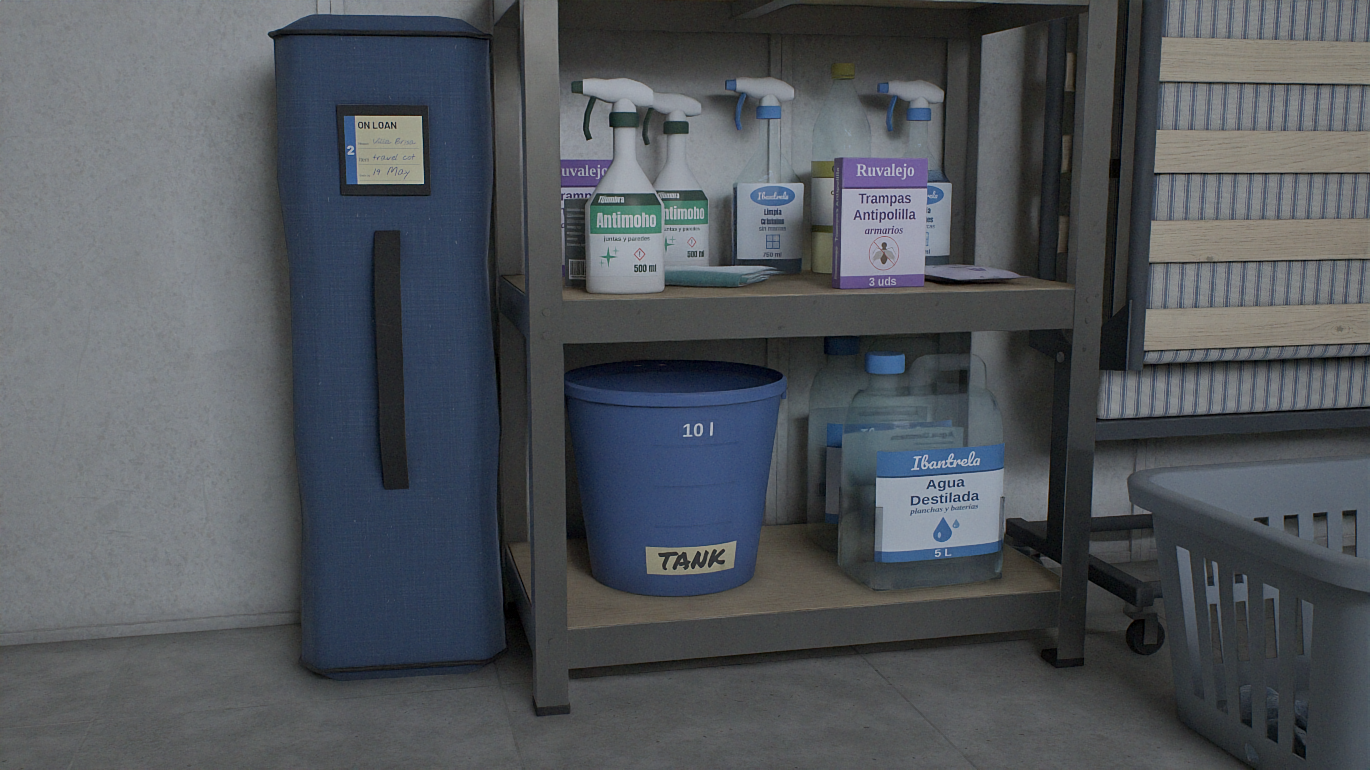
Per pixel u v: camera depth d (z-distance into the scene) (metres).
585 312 1.429
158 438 1.722
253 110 1.684
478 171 1.505
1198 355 1.688
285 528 1.778
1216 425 1.804
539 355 1.422
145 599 1.751
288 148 1.476
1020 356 1.984
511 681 1.592
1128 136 1.666
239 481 1.754
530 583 1.646
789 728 1.456
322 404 1.517
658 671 1.623
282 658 1.668
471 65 1.489
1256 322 1.686
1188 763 1.369
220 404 1.733
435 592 1.578
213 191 1.689
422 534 1.565
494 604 1.612
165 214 1.680
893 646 1.708
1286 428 1.831
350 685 1.580
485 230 1.531
